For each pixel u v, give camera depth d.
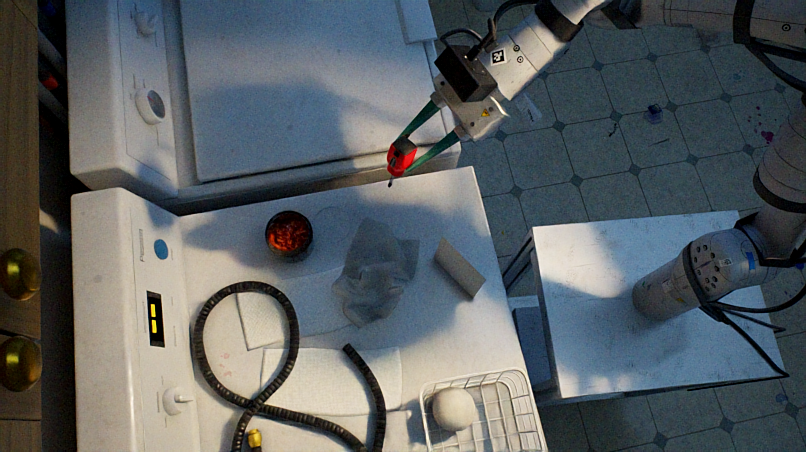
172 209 1.173
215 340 1.050
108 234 0.935
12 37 0.485
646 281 1.125
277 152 1.157
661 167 2.227
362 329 1.068
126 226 0.950
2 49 0.466
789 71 2.395
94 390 0.858
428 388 1.040
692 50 2.408
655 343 1.154
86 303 0.898
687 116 2.305
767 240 0.877
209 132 1.165
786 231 0.830
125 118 1.025
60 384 1.066
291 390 1.027
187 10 1.256
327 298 1.083
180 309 1.039
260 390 1.025
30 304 0.439
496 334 1.076
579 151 2.234
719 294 0.917
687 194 2.196
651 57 2.388
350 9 1.276
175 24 1.274
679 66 2.380
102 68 1.032
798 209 0.763
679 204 2.181
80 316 0.891
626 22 0.743
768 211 0.835
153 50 1.188
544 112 2.282
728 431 1.924
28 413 0.412
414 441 1.010
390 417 1.021
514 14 2.427
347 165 1.173
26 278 0.381
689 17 0.679
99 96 1.014
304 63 1.226
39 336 0.443
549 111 2.285
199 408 1.012
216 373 1.032
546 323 1.180
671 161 2.238
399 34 1.260
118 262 0.921
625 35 2.417
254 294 1.079
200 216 1.124
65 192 1.221
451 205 1.155
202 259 1.097
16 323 0.417
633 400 1.943
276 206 1.138
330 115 1.189
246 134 1.167
